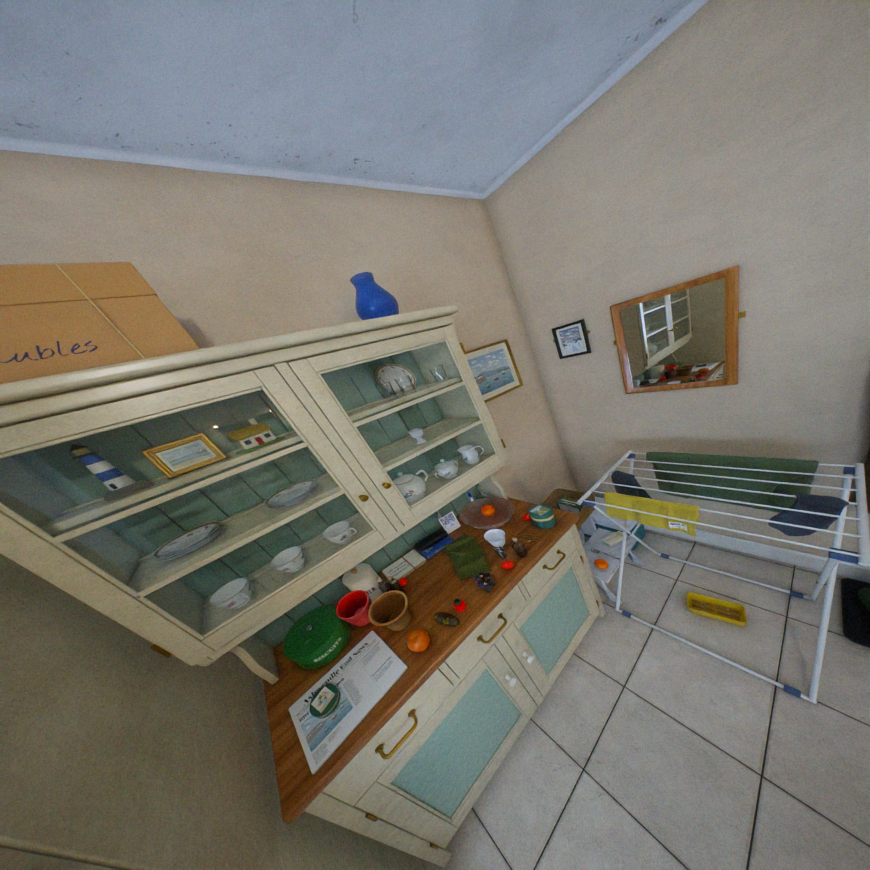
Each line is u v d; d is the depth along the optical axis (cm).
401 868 75.6
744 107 75.2
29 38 44.3
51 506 56.9
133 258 67.8
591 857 78.5
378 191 101.4
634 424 148.0
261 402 83.1
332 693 69.3
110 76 51.5
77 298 44.8
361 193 97.9
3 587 46.4
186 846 40.6
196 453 64.7
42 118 54.5
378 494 80.4
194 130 65.0
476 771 90.1
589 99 91.8
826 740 85.3
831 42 63.7
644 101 85.1
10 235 57.6
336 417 71.5
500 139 98.3
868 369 87.5
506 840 85.3
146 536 71.1
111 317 47.2
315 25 53.3
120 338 48.0
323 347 67.5
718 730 93.5
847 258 78.5
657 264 105.0
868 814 72.7
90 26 45.0
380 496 80.9
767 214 82.8
